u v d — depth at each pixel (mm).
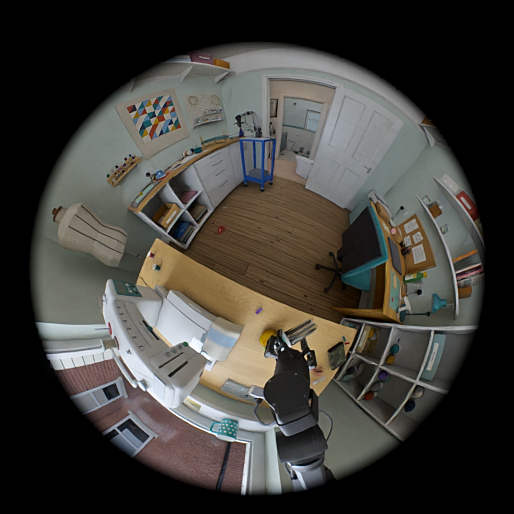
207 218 1390
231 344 279
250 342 338
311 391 71
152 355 89
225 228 1326
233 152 903
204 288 394
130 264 738
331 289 1094
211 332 276
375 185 674
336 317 998
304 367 129
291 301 1077
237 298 383
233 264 1193
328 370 275
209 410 139
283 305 374
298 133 1717
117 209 338
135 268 833
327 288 1051
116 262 343
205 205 1284
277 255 1213
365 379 280
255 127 529
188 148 634
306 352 191
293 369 126
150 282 400
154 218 775
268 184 1596
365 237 417
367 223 392
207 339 268
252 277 1153
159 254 442
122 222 464
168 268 419
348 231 630
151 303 240
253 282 1138
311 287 1110
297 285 1121
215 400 208
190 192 940
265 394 66
